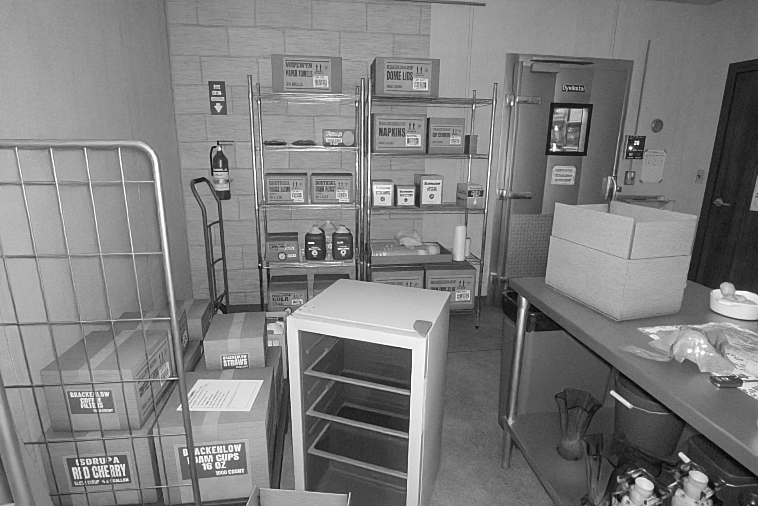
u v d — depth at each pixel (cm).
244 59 307.4
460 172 351.1
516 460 196.2
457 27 321.7
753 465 74.3
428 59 284.0
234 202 332.5
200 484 151.7
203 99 310.5
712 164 343.7
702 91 351.9
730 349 112.3
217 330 190.0
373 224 352.4
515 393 180.2
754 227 311.9
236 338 182.5
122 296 222.5
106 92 208.9
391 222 354.0
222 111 314.0
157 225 273.6
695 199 362.2
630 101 355.4
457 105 336.8
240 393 164.7
